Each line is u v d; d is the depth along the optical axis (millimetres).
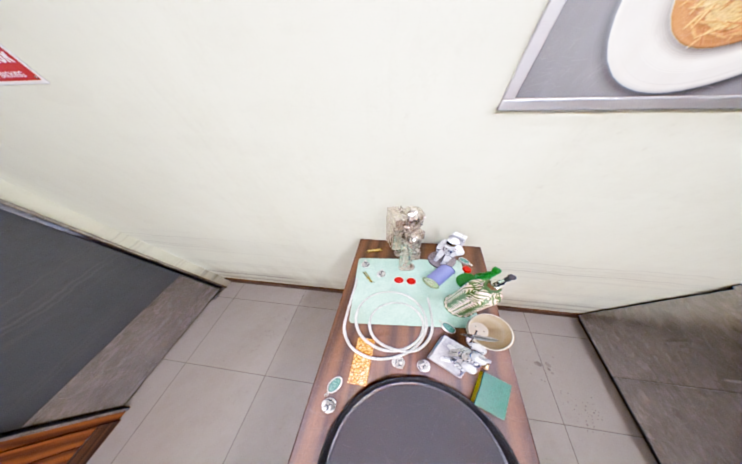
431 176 468
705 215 474
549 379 1197
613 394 1137
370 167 466
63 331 915
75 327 948
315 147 436
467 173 449
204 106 383
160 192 666
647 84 276
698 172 382
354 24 261
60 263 881
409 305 550
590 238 607
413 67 293
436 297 571
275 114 381
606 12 226
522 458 349
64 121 454
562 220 550
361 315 541
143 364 1239
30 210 771
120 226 972
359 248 723
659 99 285
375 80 313
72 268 916
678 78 267
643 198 452
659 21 227
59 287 887
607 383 1173
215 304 1631
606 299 1066
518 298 1238
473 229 639
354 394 421
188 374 1282
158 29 289
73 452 969
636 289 903
